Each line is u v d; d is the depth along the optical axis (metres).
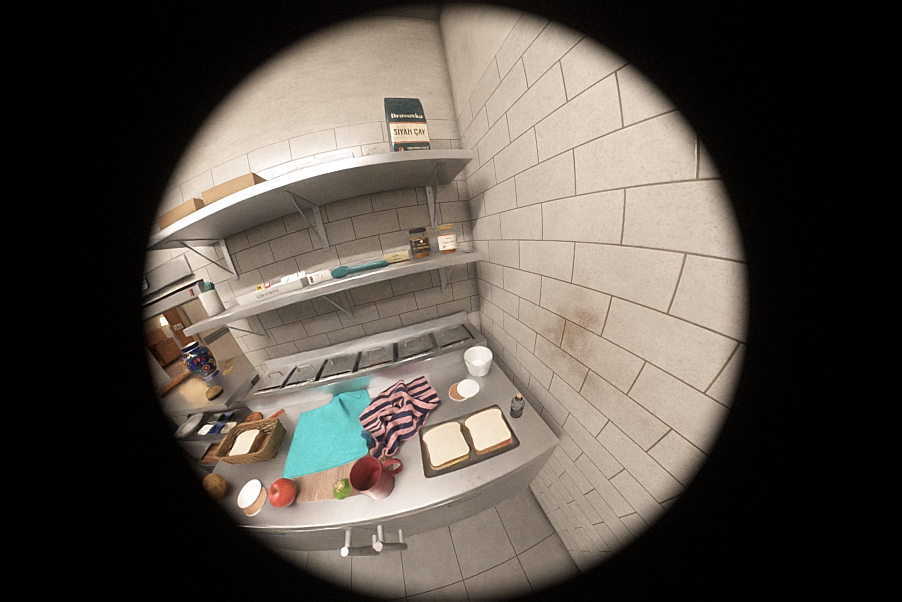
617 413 0.267
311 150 0.475
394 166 0.418
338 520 0.230
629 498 0.208
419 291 0.822
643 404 0.213
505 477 0.333
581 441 0.371
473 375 0.641
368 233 0.665
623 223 0.209
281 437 0.413
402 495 0.291
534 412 0.448
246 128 0.346
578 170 0.249
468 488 0.296
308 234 0.588
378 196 0.624
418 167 0.457
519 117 0.314
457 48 0.362
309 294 0.440
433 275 0.815
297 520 0.212
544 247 0.405
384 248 0.706
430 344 0.750
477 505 0.419
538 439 0.371
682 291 0.148
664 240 0.158
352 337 0.799
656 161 0.131
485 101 0.388
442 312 0.898
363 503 0.271
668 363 0.174
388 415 0.489
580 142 0.220
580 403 0.373
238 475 0.268
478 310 0.961
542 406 0.548
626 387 0.249
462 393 0.557
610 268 0.254
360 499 0.279
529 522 0.562
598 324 0.302
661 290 0.176
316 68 0.340
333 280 0.506
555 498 0.496
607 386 0.293
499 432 0.386
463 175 0.685
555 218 0.344
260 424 0.408
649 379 0.204
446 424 0.433
